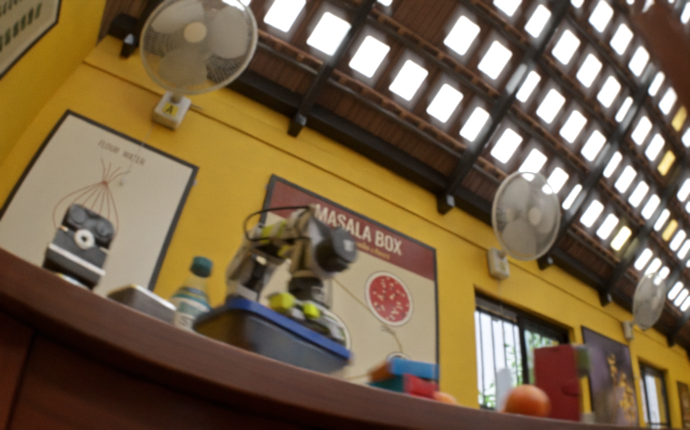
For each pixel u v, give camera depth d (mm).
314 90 2221
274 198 1975
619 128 2607
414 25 2278
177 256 1602
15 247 1231
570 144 2723
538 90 2519
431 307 2117
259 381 290
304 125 2228
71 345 270
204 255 1667
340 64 2333
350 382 326
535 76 2484
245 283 847
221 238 1748
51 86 1562
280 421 337
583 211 2977
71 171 1501
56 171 1463
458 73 2390
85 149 1583
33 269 241
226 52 1826
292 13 2180
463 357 2078
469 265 2488
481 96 2453
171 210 1667
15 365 235
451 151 2573
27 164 1420
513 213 2527
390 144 2549
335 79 2348
